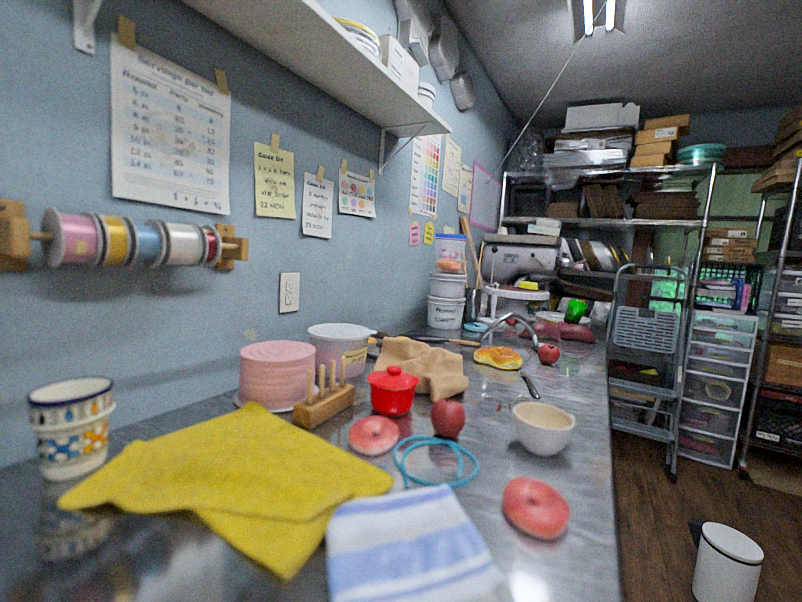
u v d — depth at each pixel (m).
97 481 0.459
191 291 0.761
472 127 2.100
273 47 0.813
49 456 0.449
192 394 0.789
